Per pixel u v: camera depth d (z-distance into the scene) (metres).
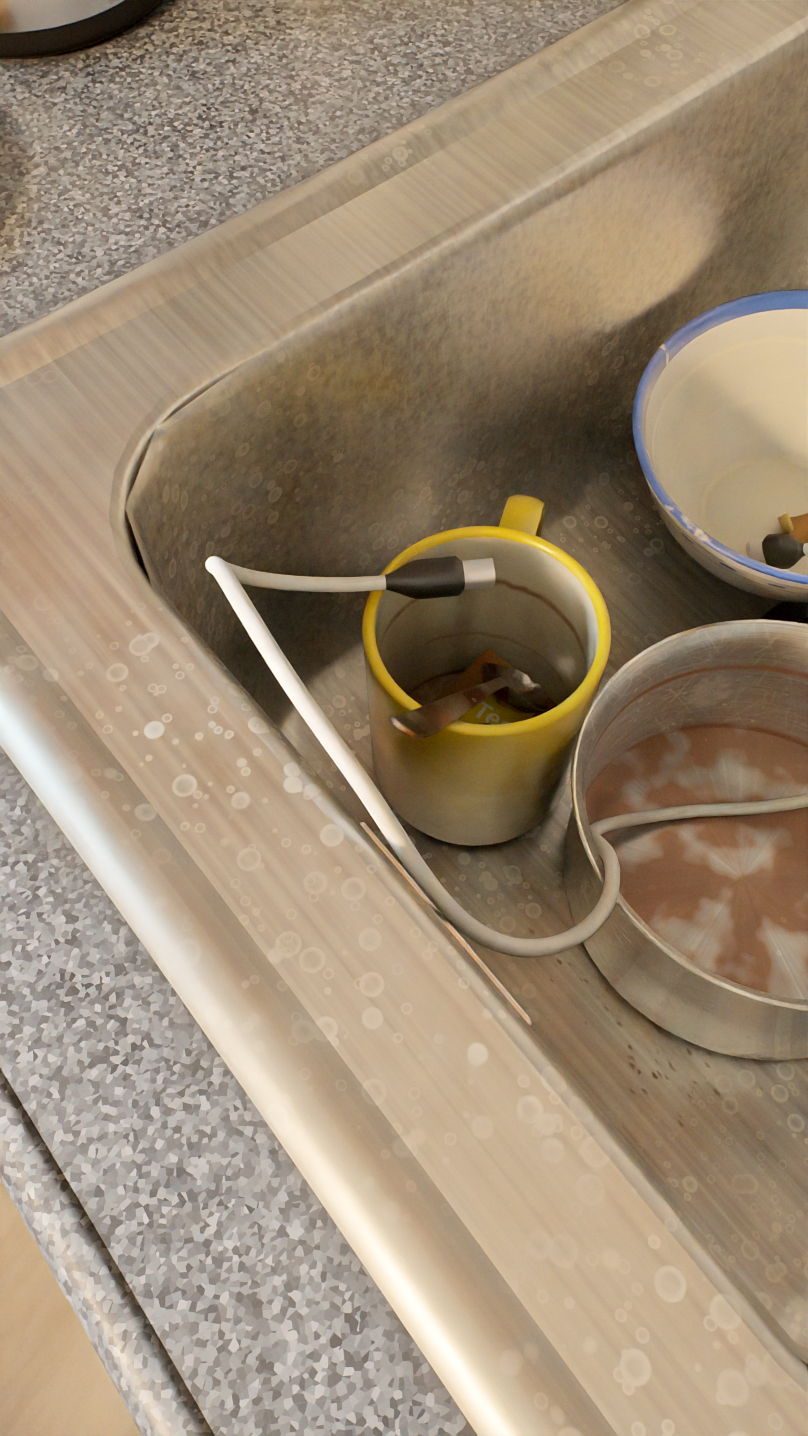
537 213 0.405
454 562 0.388
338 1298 0.240
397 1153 0.248
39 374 0.363
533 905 0.444
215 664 0.312
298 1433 0.229
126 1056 0.264
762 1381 0.229
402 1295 0.236
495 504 0.506
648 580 0.518
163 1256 0.244
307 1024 0.262
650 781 0.466
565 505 0.528
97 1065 0.263
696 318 0.497
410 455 0.448
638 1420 0.226
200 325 0.372
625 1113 0.406
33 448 0.348
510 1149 0.249
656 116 0.418
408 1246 0.238
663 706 0.455
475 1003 0.264
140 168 0.415
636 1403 0.227
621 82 0.426
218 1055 0.263
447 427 0.451
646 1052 0.417
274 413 0.386
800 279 0.544
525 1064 0.257
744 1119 0.406
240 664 0.453
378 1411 0.230
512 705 0.425
